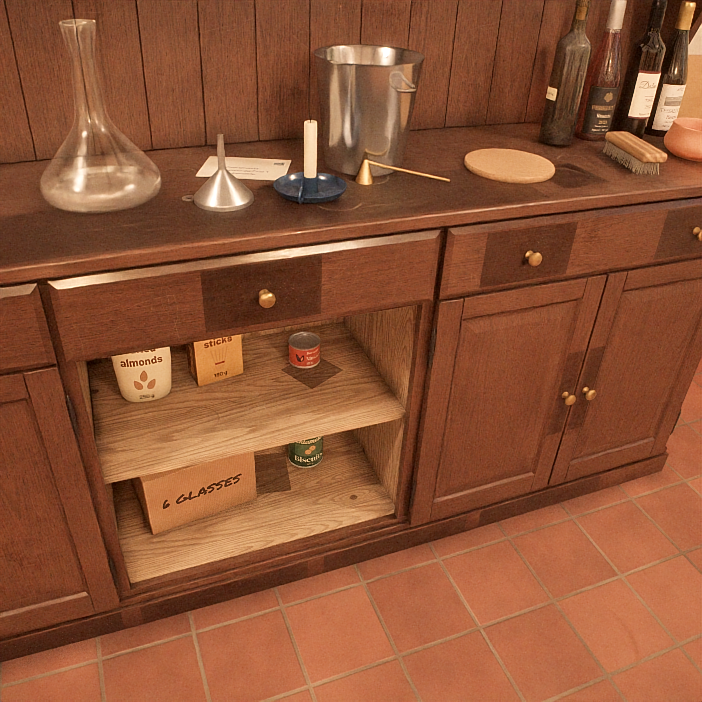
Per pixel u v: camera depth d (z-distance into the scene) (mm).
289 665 1379
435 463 1492
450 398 1402
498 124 1588
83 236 986
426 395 1371
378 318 1504
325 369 1560
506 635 1455
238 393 1473
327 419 1411
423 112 1499
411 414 1408
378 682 1355
